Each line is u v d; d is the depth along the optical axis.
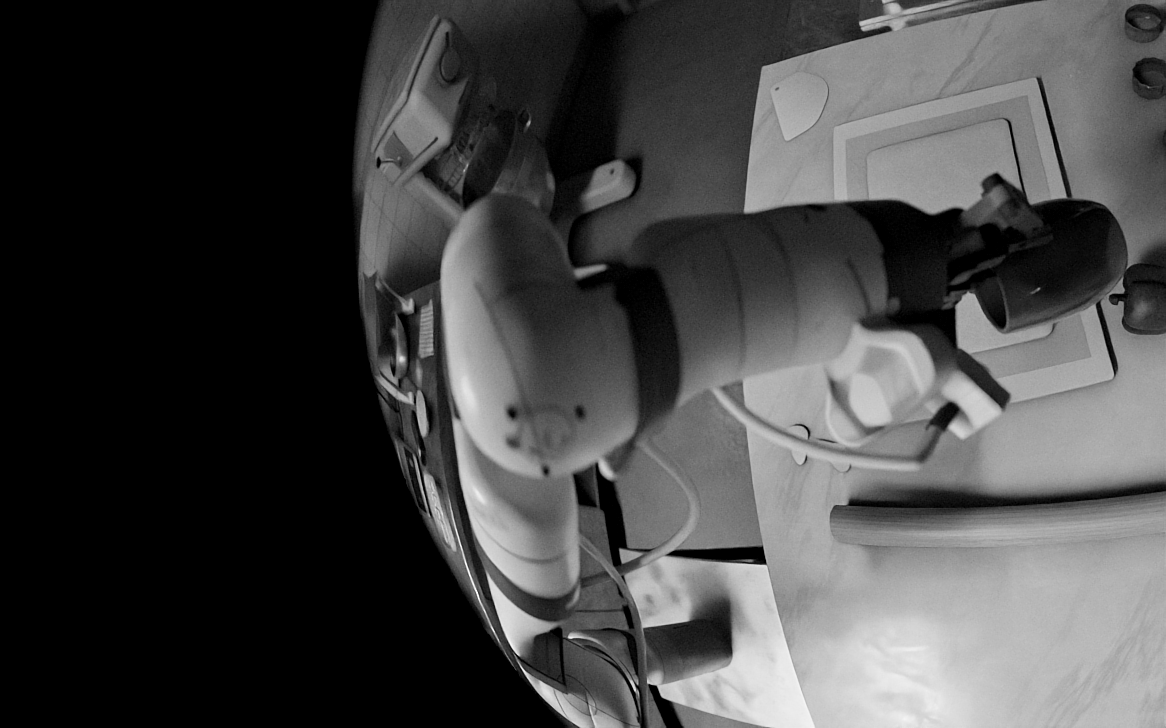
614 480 1.202
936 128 0.771
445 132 0.675
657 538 1.143
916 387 0.221
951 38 0.861
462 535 0.356
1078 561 0.544
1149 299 0.606
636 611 0.200
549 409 0.096
